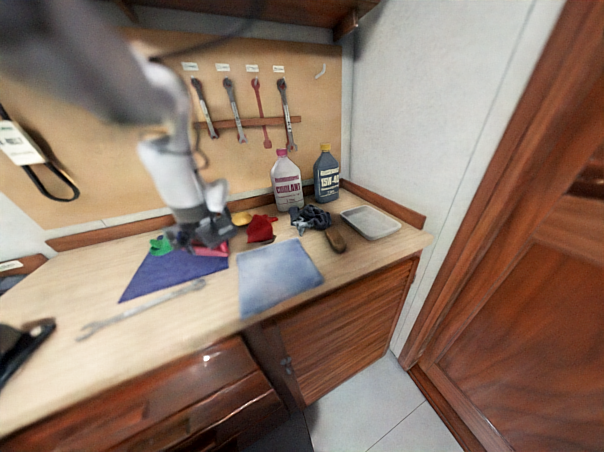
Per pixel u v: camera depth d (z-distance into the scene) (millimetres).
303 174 792
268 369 517
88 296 404
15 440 268
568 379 435
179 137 252
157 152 256
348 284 480
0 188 455
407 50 484
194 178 310
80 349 305
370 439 752
